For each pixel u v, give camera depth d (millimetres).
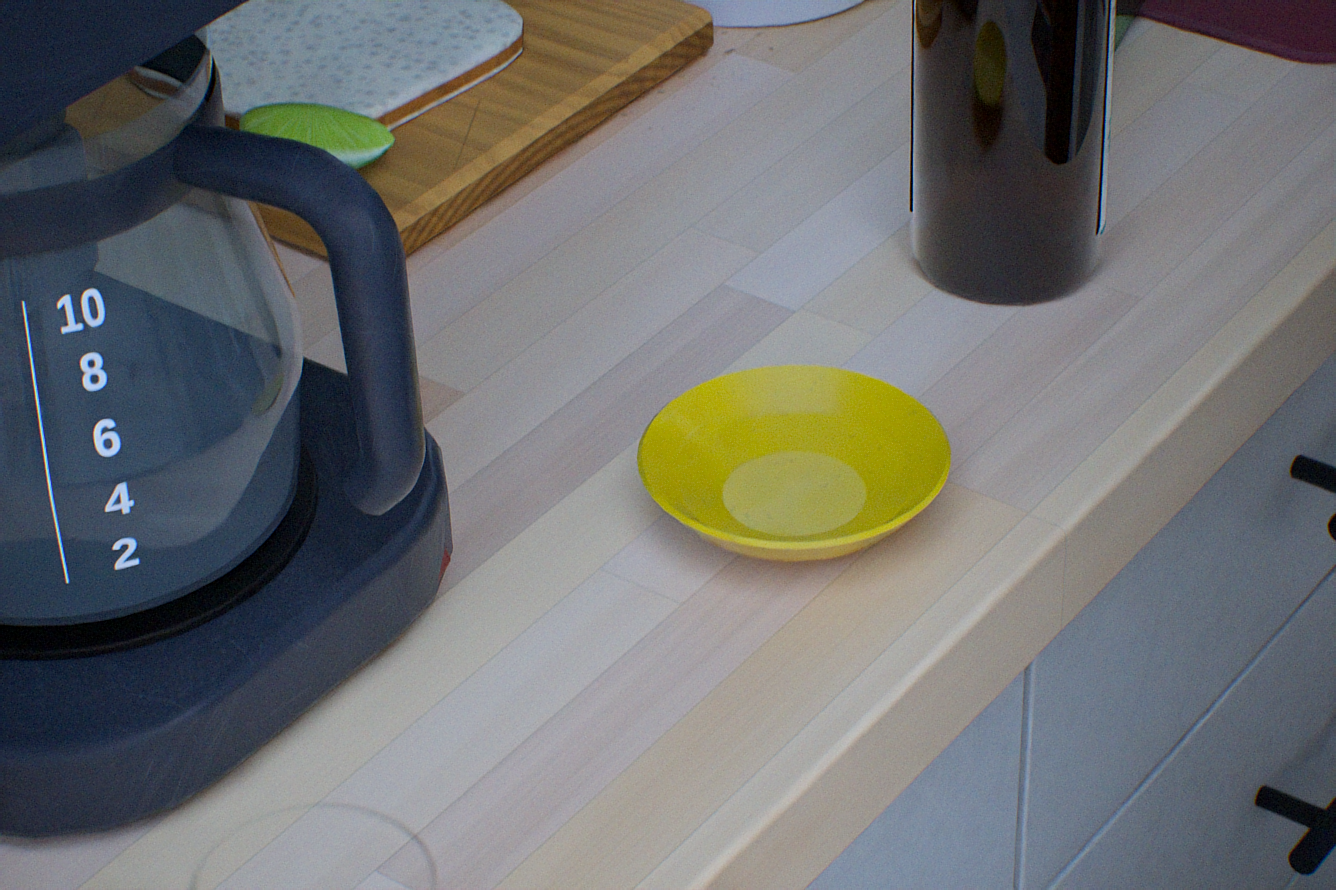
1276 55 1143
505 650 883
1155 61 1141
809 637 882
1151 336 997
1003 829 1032
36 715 810
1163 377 979
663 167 1092
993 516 924
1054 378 980
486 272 1041
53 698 816
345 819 828
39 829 812
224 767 830
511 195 1081
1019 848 1054
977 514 925
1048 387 976
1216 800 1196
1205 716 1158
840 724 852
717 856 812
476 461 956
